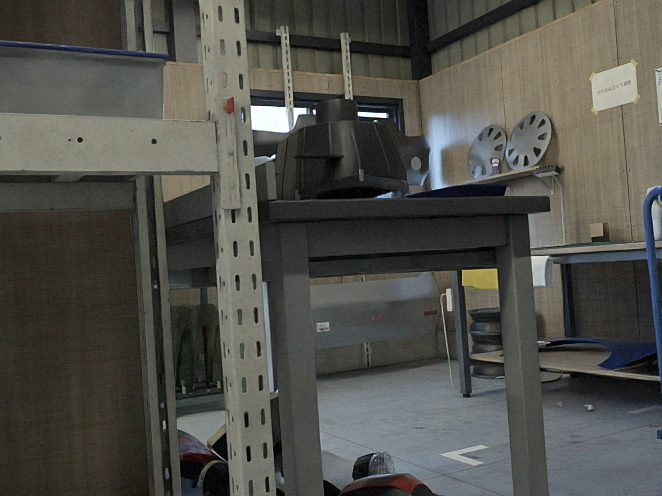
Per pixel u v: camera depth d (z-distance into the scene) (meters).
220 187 1.066
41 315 1.512
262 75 4.963
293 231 1.187
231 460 1.089
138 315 1.607
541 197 1.412
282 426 1.201
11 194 1.408
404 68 5.715
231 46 1.088
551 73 4.404
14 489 1.470
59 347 1.525
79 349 1.544
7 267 1.486
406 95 5.526
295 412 1.171
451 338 5.380
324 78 5.193
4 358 1.474
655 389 3.751
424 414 3.523
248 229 1.085
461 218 1.370
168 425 1.516
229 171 1.071
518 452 1.420
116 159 0.998
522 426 1.407
